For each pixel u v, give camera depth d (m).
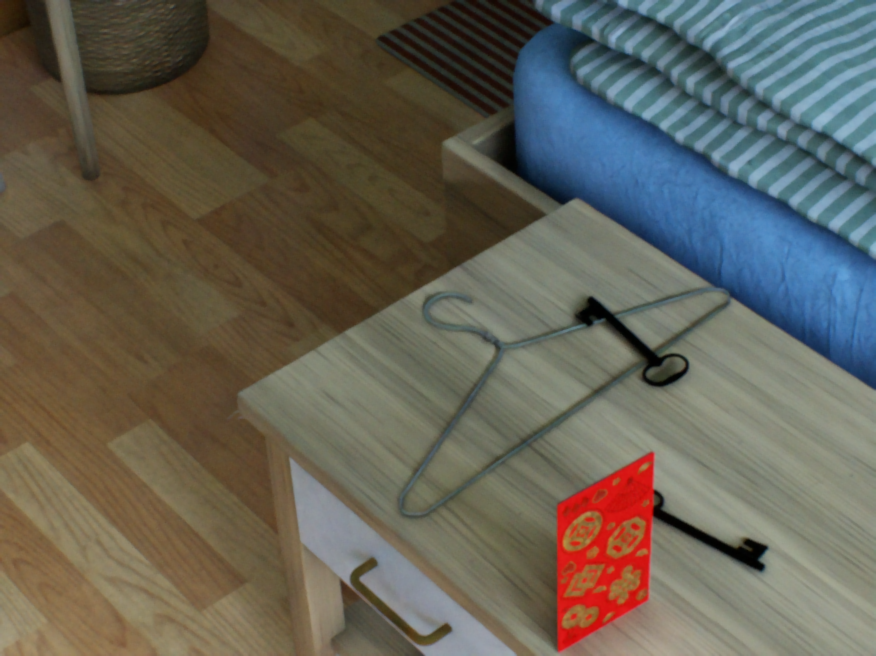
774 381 1.724
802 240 1.804
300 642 1.959
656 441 1.675
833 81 1.736
